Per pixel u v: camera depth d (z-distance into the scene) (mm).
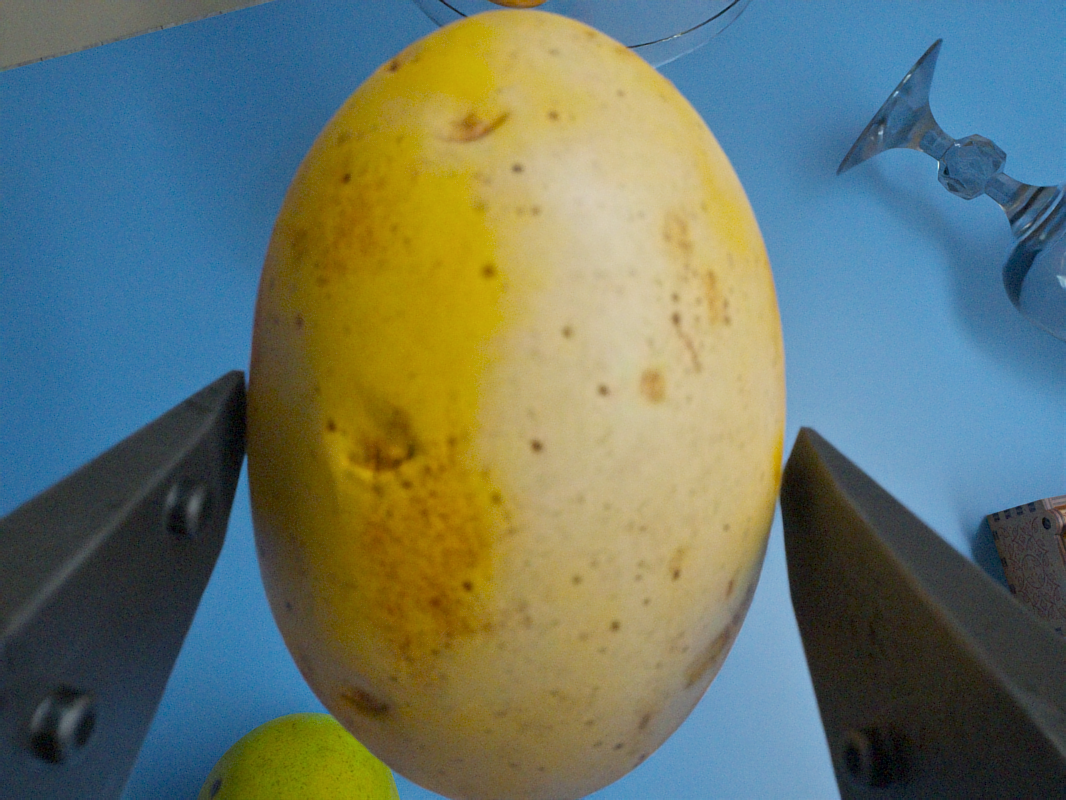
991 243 405
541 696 94
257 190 394
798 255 399
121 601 82
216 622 343
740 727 343
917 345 390
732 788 336
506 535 84
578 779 109
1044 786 69
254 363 98
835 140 416
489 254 79
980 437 380
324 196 86
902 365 387
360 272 82
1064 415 384
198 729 333
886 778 88
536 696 94
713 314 87
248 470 104
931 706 82
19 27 386
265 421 95
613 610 90
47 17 387
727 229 89
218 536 103
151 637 90
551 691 94
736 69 424
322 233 85
